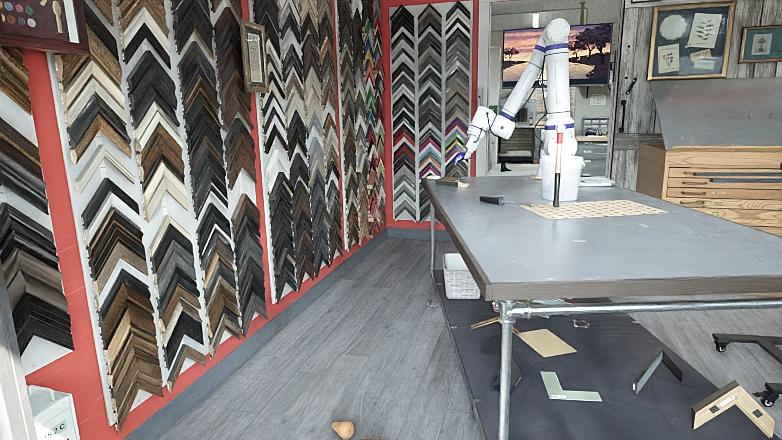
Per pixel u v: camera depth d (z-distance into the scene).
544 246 1.468
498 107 11.250
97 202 1.573
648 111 3.980
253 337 2.566
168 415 1.970
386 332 2.805
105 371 1.655
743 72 3.738
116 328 1.674
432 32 4.364
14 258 1.320
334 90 3.404
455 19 4.270
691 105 3.430
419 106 4.521
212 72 2.108
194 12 1.983
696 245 1.446
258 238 2.541
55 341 1.450
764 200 3.079
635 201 2.142
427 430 1.935
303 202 3.006
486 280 1.184
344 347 2.635
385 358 2.508
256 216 2.498
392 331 2.816
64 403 1.311
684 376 1.820
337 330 2.843
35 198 1.378
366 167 4.106
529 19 7.864
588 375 1.840
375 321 2.955
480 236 1.599
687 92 3.538
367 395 2.183
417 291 3.435
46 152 1.434
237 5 2.262
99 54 1.555
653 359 1.713
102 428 1.667
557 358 1.970
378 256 4.291
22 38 1.244
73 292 1.539
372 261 4.150
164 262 1.876
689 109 3.404
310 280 3.232
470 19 4.249
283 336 2.780
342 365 2.447
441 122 4.508
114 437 1.718
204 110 2.072
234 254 2.351
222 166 2.204
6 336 0.786
